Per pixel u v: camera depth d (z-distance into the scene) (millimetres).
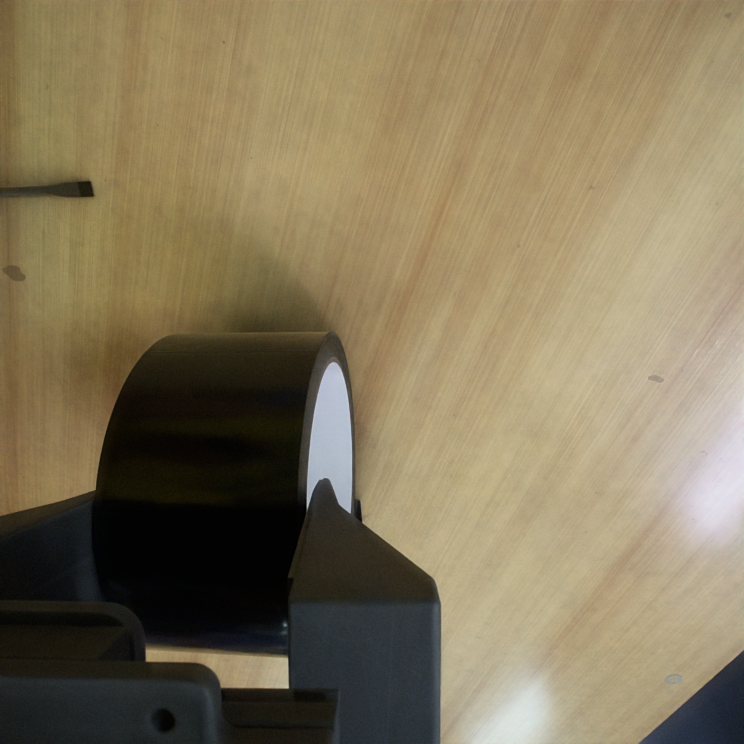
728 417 197
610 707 289
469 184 165
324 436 201
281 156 165
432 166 163
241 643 131
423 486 224
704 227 165
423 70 151
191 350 144
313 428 201
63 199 177
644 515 222
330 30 148
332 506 117
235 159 167
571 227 169
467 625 265
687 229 166
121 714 52
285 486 118
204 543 119
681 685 276
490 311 184
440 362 195
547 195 165
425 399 203
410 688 70
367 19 146
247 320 193
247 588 120
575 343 188
